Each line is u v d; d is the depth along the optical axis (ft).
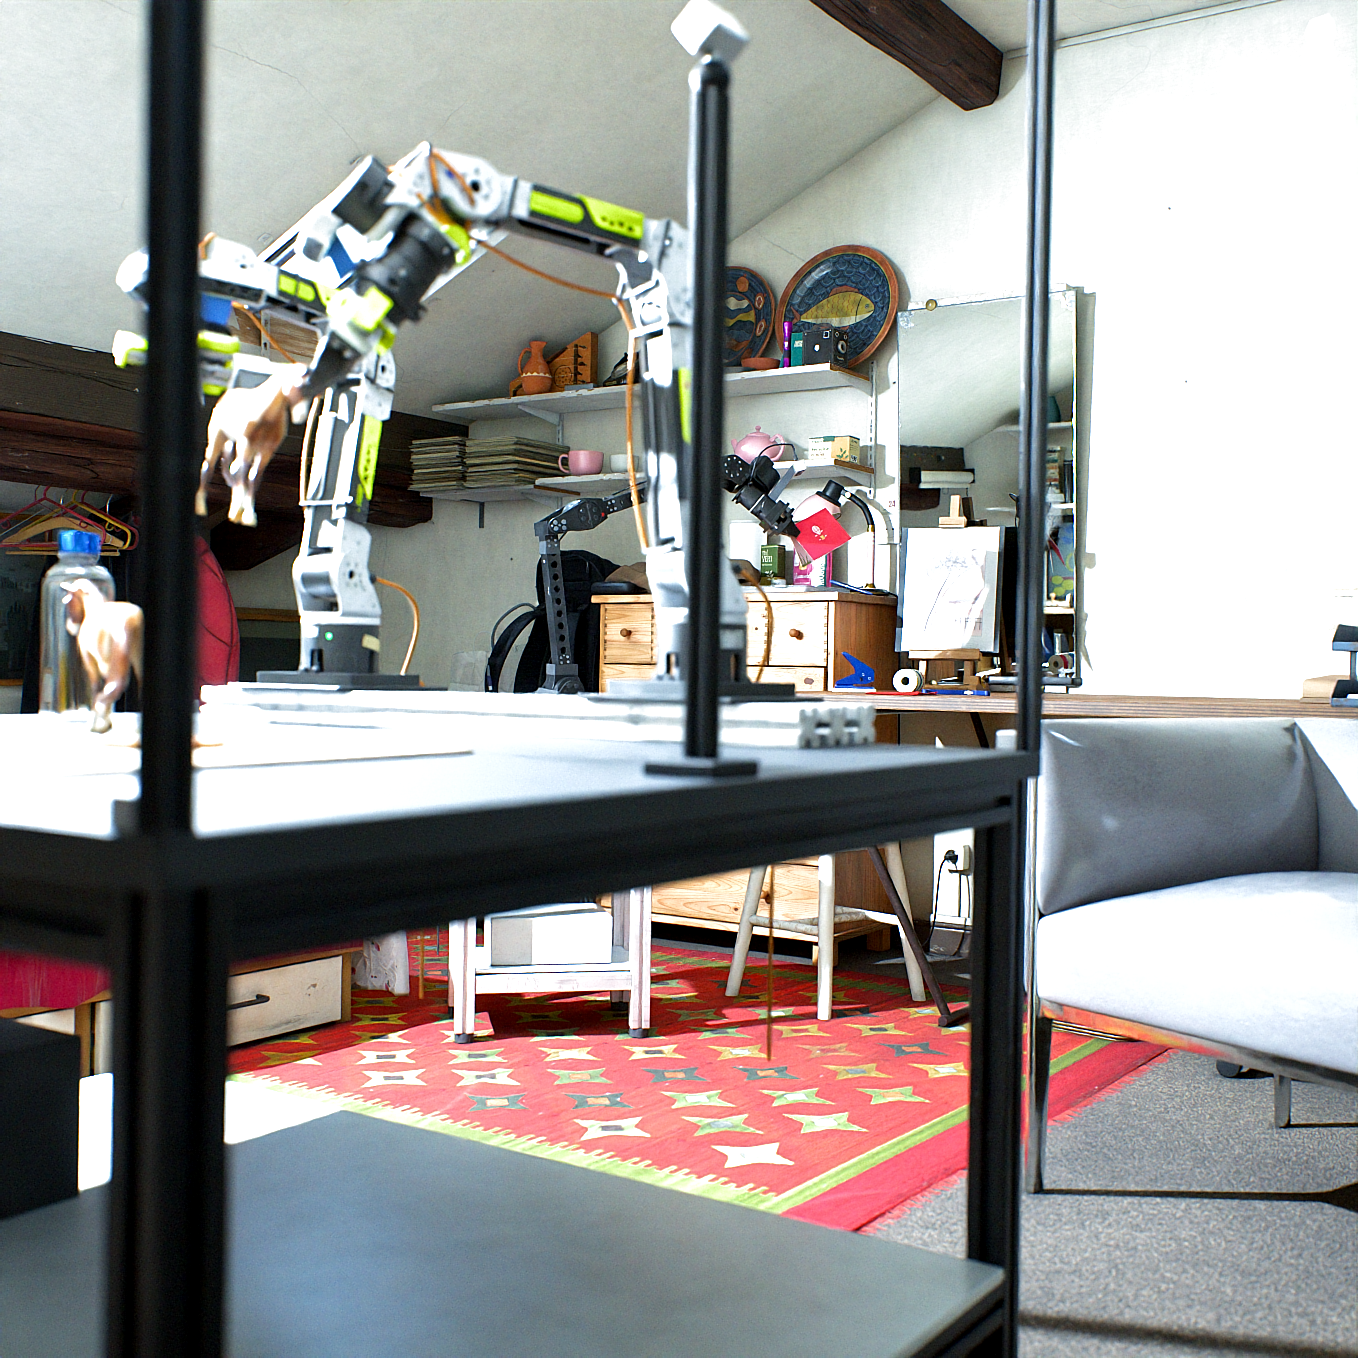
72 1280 4.674
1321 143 12.718
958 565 14.028
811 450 14.704
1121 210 13.628
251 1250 4.930
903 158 14.792
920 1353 4.388
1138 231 13.544
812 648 13.786
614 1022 11.462
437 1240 5.039
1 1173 5.152
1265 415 12.946
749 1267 4.854
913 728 14.699
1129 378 13.579
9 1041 5.299
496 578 17.560
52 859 2.352
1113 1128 9.042
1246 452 13.029
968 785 4.522
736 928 14.160
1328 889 7.261
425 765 3.811
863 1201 7.691
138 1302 2.284
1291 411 12.832
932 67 13.389
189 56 2.249
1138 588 13.524
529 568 17.296
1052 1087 9.864
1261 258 12.972
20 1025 5.531
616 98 12.899
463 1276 4.747
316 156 12.273
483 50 11.762
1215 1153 8.605
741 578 14.664
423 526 18.182
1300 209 12.804
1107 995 7.481
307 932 2.484
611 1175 5.707
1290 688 12.823
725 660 5.231
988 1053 4.950
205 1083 2.330
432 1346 4.259
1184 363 13.317
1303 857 8.350
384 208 4.680
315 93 11.573
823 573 14.913
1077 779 7.833
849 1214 7.497
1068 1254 7.074
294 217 12.929
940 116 14.584
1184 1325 6.327
